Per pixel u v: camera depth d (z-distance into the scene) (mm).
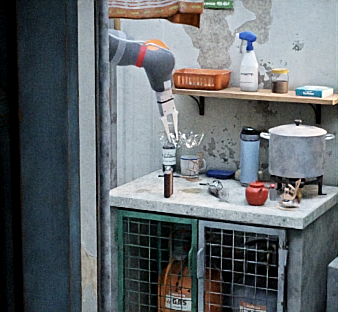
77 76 1393
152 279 4645
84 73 1547
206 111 4640
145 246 4549
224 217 4044
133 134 4828
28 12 1216
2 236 1242
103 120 1597
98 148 1601
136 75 4767
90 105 1572
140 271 4524
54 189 1302
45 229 1292
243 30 4494
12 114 1220
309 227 4018
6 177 1229
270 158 4200
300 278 3978
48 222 1296
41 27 1243
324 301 4308
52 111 1281
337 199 4322
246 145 4357
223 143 4630
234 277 4722
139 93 4776
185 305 4423
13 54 1205
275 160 4163
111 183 7005
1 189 1231
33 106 1243
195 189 4353
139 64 4134
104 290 1649
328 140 4409
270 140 4189
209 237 4465
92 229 1611
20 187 1235
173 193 4281
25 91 1226
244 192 4304
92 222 1609
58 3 1272
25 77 1223
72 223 1414
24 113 1228
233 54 4534
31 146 1247
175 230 4575
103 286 1647
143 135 4805
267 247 4354
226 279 4742
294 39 4398
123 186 4408
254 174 4382
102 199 1620
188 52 4629
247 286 4317
